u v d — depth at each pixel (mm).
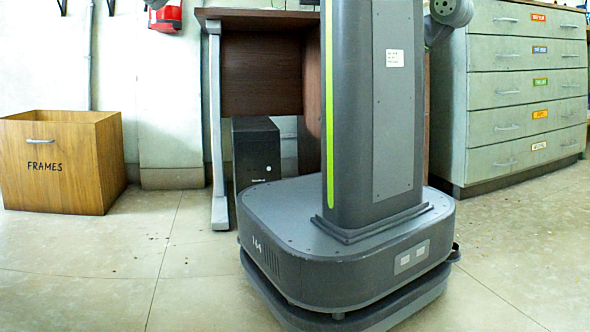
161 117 1352
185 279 705
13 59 1168
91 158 982
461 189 1246
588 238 798
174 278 702
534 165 1367
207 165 1474
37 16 1222
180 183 1353
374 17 591
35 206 882
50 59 1242
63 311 474
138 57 1329
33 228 773
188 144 1387
